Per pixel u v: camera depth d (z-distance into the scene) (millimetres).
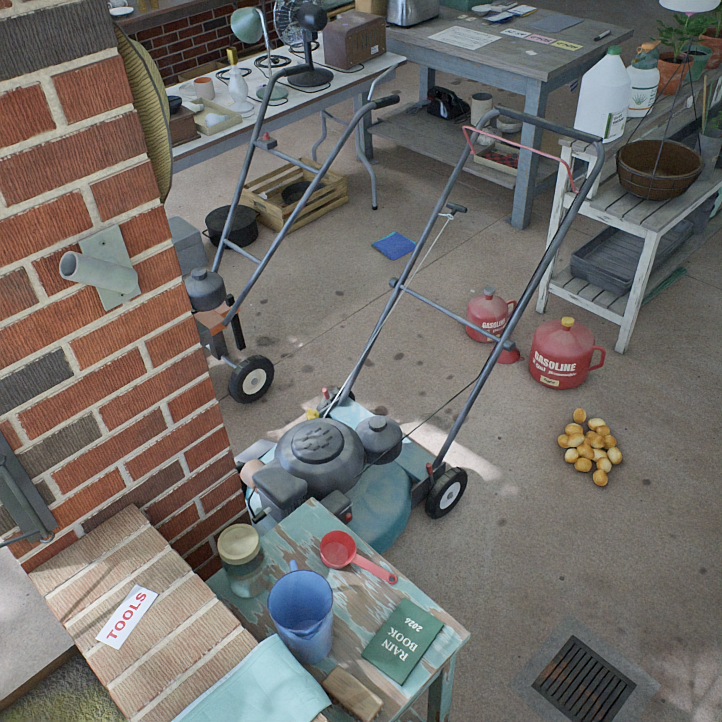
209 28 5067
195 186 3943
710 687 1807
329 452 1957
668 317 2903
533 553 2120
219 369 2801
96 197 924
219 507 1454
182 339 1153
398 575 1273
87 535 1209
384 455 2038
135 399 1143
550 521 2200
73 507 1160
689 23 2568
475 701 1810
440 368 2743
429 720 1454
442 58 3280
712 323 2862
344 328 2953
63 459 1096
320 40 3454
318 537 1341
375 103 2326
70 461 1110
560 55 2986
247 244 3454
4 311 909
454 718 1782
